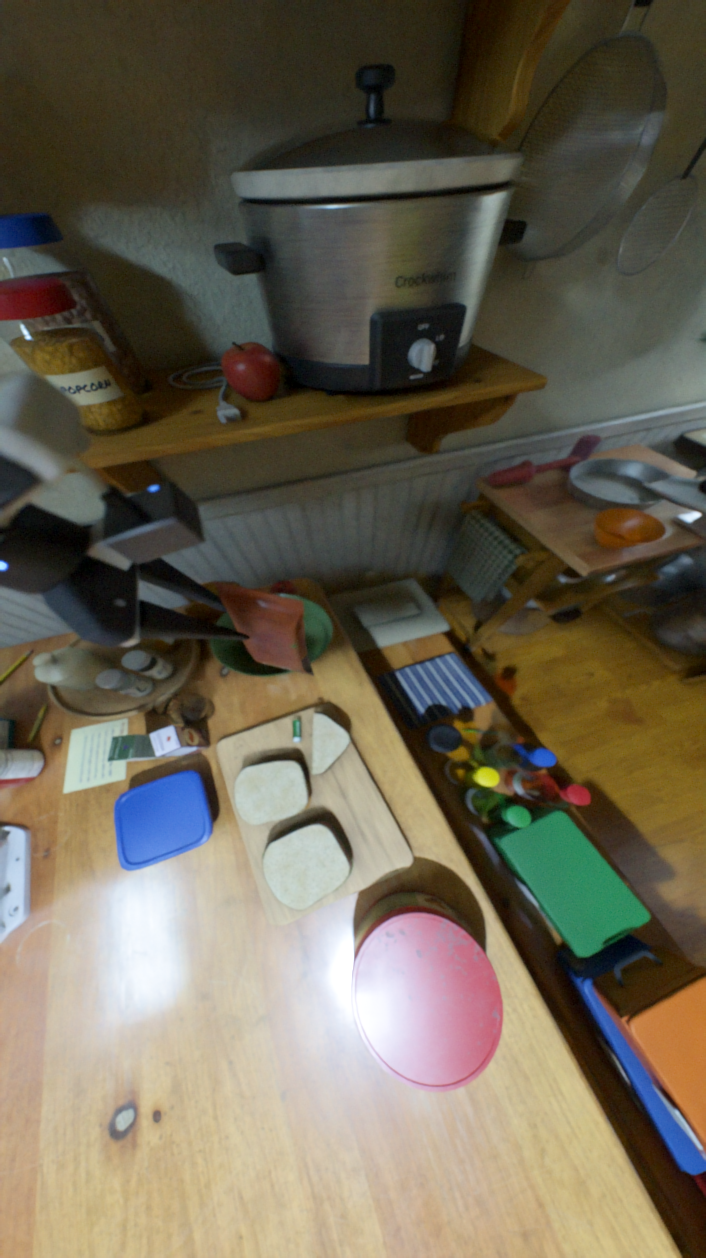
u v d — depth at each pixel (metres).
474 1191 0.334
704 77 0.390
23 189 0.331
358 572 1.220
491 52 0.306
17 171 0.321
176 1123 0.364
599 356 0.689
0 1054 0.398
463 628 1.409
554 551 0.742
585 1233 0.318
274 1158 0.349
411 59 0.327
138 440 0.368
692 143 0.438
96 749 0.604
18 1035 0.407
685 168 0.459
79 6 0.265
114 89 0.299
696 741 1.222
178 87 0.306
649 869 1.014
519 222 0.341
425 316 0.321
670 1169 0.490
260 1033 0.400
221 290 0.438
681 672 1.380
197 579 0.981
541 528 0.752
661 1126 0.459
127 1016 0.412
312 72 0.318
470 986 0.368
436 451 0.671
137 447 0.359
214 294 0.439
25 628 0.960
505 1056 0.382
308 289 0.314
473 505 0.881
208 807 0.512
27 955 0.448
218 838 0.517
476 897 0.464
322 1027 0.400
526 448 0.857
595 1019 0.537
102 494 0.143
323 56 0.313
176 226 0.379
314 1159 0.348
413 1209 0.329
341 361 0.364
